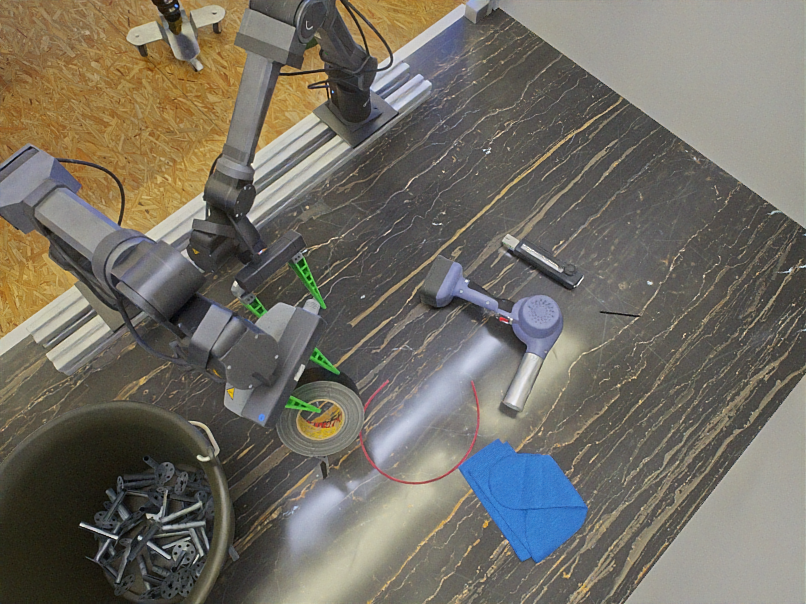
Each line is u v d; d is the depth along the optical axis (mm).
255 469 974
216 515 735
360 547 930
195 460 909
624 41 1184
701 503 960
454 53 1324
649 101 1236
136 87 2323
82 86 2322
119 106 2286
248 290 907
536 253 1117
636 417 1013
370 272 1114
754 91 1050
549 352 1057
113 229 557
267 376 561
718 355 1057
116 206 2114
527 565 922
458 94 1280
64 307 1038
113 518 915
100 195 2131
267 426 582
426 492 963
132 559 852
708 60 1076
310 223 1153
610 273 1118
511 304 1023
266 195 1130
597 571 920
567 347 1060
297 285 1102
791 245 1145
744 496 851
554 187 1191
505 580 914
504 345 1061
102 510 934
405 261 1123
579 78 1300
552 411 1016
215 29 2398
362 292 1098
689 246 1142
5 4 2486
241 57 2387
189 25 2411
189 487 919
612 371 1044
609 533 941
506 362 1049
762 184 1165
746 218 1167
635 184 1195
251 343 532
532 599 904
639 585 909
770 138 1087
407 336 1066
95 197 2128
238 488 962
